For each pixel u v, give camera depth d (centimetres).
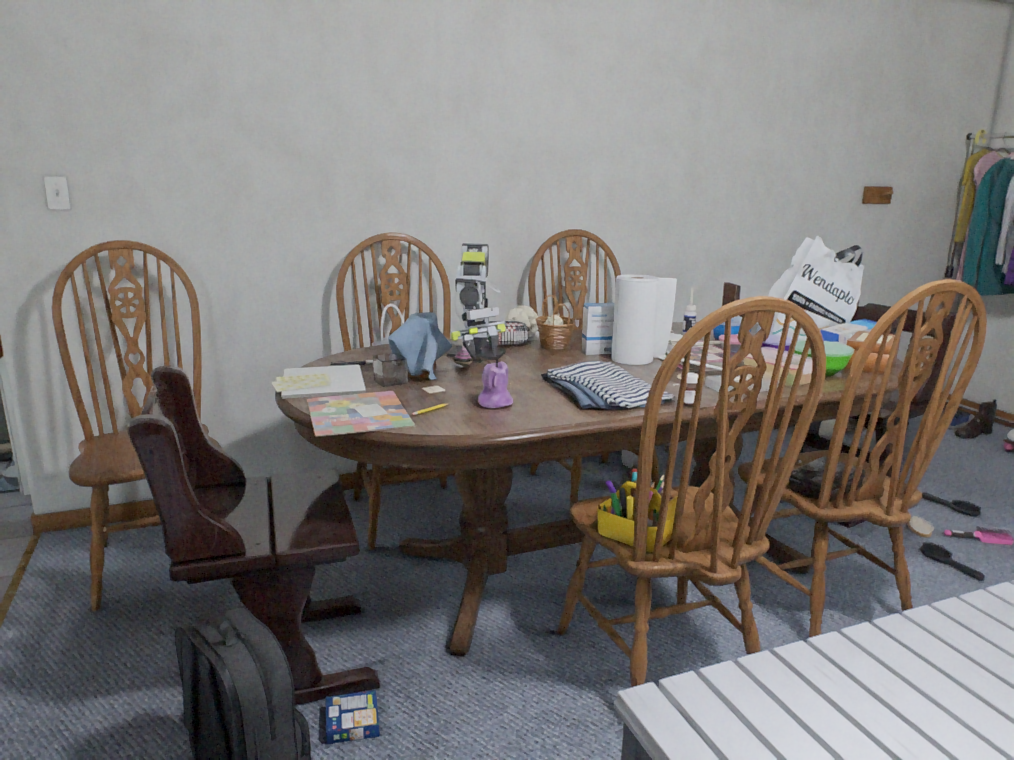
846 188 381.2
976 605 106.7
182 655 159.2
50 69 241.9
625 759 89.2
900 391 197.5
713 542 171.9
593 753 178.2
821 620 214.1
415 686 200.6
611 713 191.6
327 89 275.7
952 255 408.4
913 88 379.8
